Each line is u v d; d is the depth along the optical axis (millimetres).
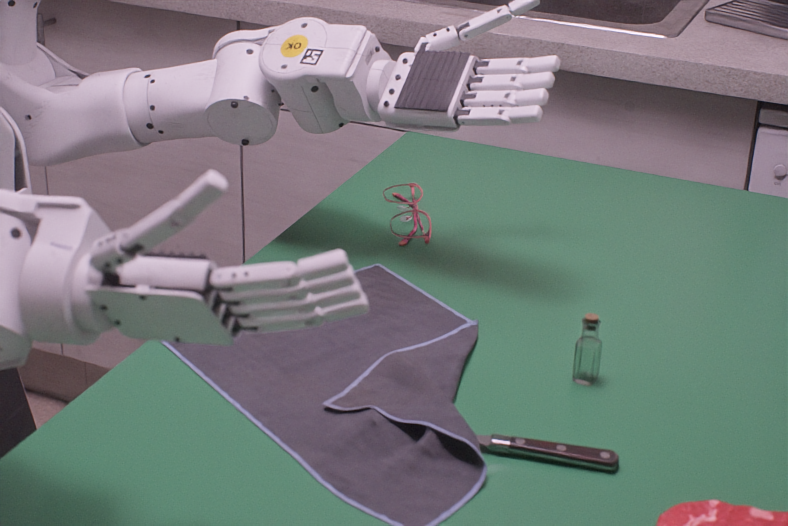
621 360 1200
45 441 1057
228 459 1041
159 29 2097
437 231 1446
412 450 1039
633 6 2231
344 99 1290
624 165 1862
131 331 889
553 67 1222
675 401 1138
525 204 1521
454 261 1379
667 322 1269
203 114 1344
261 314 855
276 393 1130
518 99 1217
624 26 1859
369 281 1329
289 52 1296
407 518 977
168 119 1357
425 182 1573
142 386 1137
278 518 974
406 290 1313
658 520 960
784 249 1428
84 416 1092
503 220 1478
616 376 1174
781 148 1745
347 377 1158
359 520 975
